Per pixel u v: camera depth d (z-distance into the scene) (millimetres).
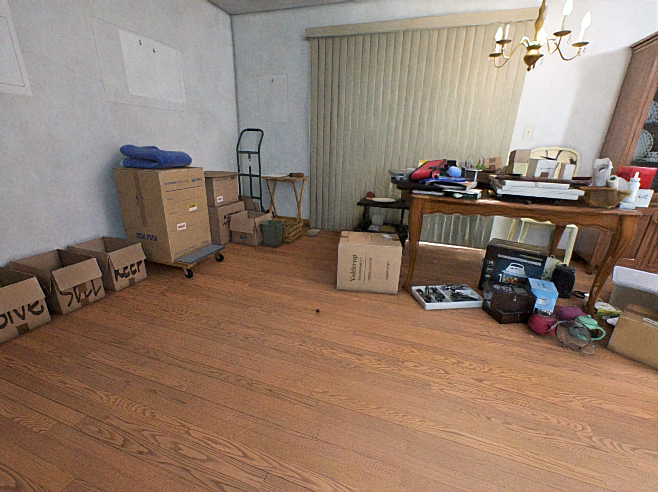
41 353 1521
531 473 1033
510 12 2554
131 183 2236
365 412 1246
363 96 3178
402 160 3247
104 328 1734
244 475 998
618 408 1306
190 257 2415
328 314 1949
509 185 1858
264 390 1340
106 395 1287
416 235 2142
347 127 3329
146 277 2373
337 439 1129
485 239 3216
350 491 962
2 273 1801
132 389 1322
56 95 2018
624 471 1049
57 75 2008
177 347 1596
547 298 1925
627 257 2572
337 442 1118
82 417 1184
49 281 1760
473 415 1249
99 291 2033
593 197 1723
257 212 3369
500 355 1616
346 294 2214
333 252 3054
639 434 1188
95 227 2371
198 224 2560
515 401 1325
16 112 1840
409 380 1424
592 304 1929
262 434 1139
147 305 1985
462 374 1472
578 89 2677
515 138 2941
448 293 2217
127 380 1370
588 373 1506
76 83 2117
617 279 2099
